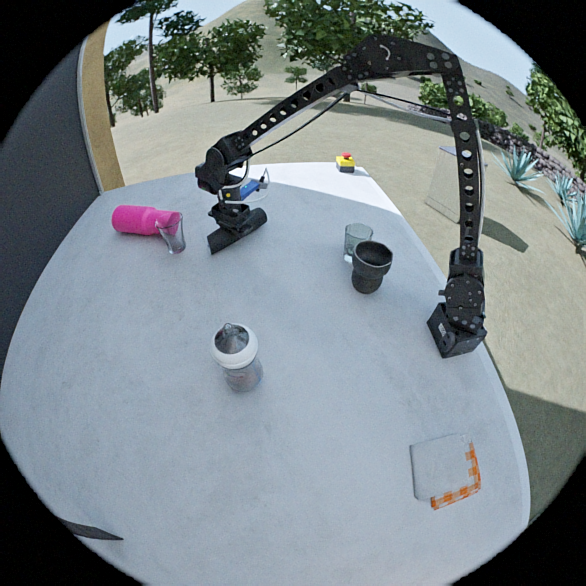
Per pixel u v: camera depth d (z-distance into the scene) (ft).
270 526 0.927
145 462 1.092
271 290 1.984
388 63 0.766
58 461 0.909
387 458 1.171
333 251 2.305
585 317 4.597
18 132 1.025
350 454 1.200
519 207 9.110
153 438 1.200
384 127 16.586
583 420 2.500
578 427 2.462
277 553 0.814
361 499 1.024
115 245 2.412
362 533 0.885
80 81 1.874
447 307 1.418
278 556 0.801
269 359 1.596
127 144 15.743
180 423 1.285
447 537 0.767
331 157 10.666
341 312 1.850
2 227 1.299
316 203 2.891
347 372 1.538
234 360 1.145
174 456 1.147
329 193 3.074
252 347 1.192
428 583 0.509
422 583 0.529
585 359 3.633
